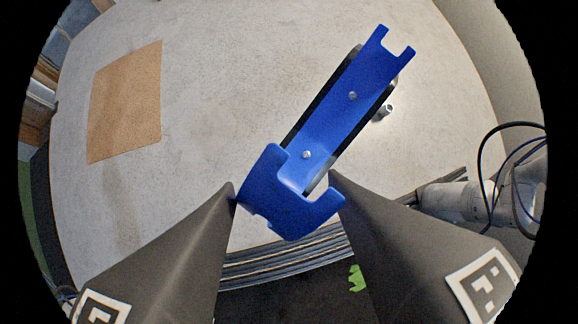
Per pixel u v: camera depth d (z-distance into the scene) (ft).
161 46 1.734
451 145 1.668
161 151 1.601
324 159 0.578
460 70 1.807
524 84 1.222
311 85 1.701
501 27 1.180
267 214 0.291
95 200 1.521
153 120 1.627
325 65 1.732
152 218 1.525
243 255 1.458
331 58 1.744
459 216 1.063
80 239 1.451
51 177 1.520
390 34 1.817
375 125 1.668
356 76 0.497
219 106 1.660
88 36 1.804
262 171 0.249
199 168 1.590
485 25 1.577
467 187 1.022
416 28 1.857
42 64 1.828
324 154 0.578
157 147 1.605
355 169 1.615
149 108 1.642
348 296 4.018
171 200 1.551
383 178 1.610
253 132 1.637
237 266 1.440
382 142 1.650
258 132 1.637
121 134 1.605
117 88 1.668
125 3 1.875
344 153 1.630
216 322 3.858
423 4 1.951
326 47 1.760
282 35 1.768
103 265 1.433
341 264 4.123
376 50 0.437
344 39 1.780
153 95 1.659
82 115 1.633
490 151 1.680
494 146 1.692
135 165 1.580
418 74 1.759
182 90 1.676
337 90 0.522
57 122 1.617
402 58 0.412
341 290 4.039
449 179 1.556
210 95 1.672
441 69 1.787
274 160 0.239
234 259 1.441
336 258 1.456
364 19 1.832
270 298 3.991
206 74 1.699
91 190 1.532
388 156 1.636
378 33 0.404
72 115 1.632
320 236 1.477
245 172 1.594
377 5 1.880
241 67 1.712
